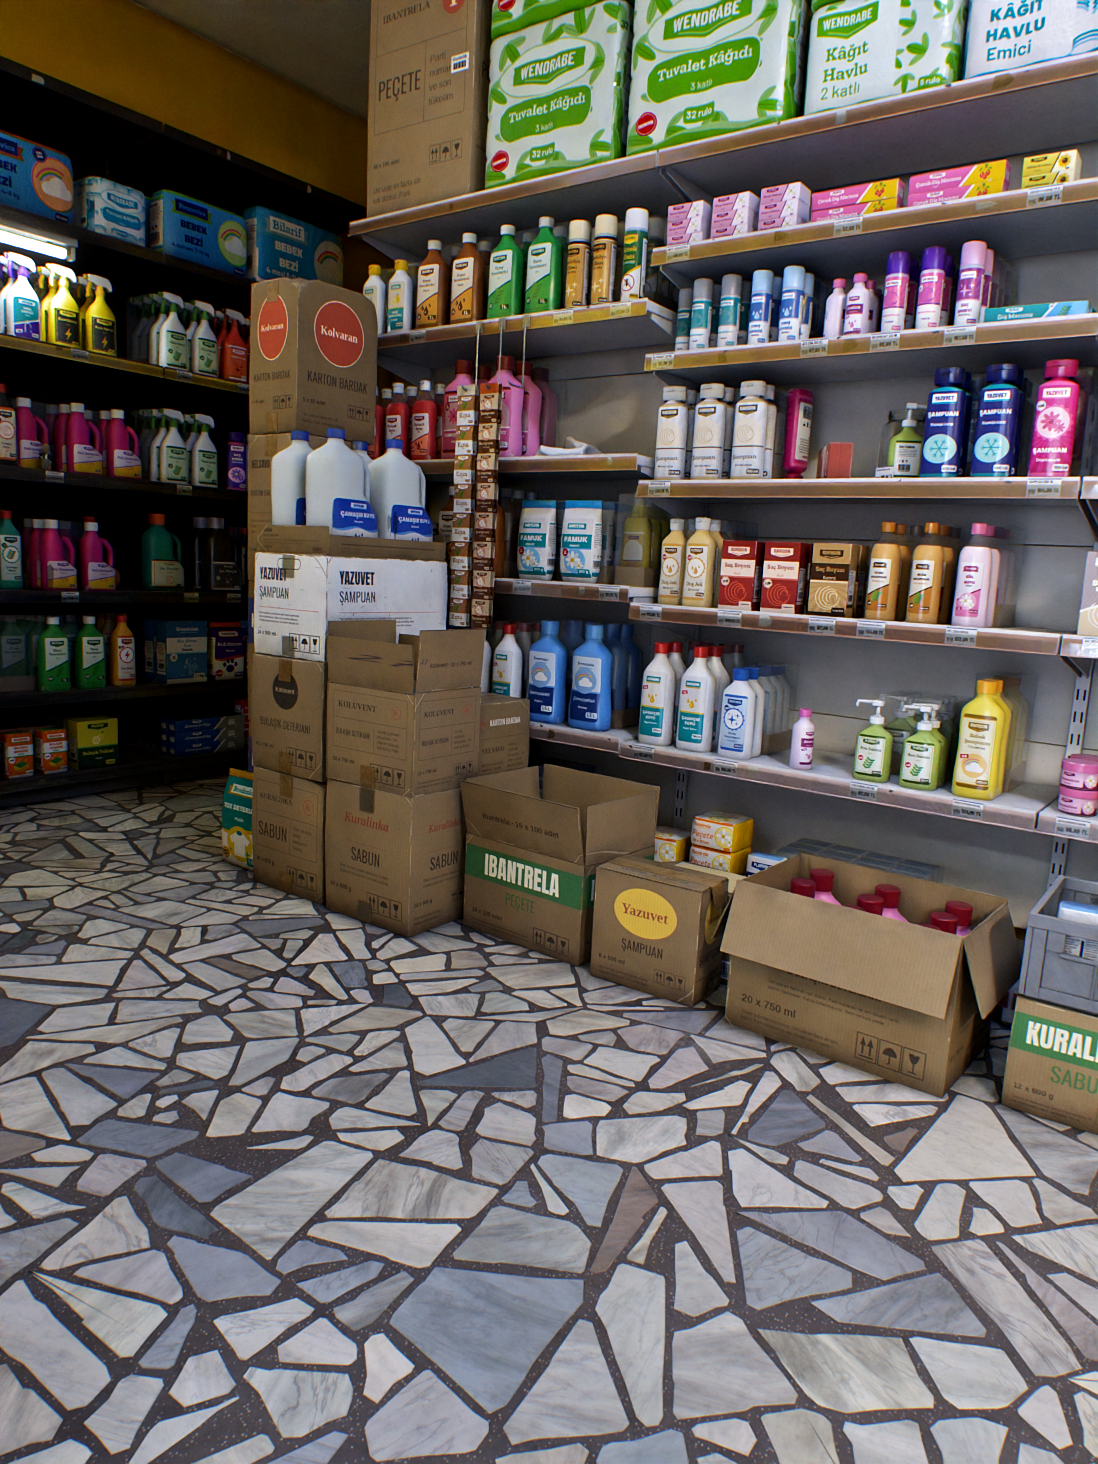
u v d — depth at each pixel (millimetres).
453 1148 1519
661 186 2470
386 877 2382
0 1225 1287
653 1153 1533
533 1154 1516
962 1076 1823
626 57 2412
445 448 2836
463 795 2387
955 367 2011
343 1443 996
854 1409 1068
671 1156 1527
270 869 2662
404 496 2615
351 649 2363
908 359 2172
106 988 2007
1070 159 1846
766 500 2500
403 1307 1186
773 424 2322
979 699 2053
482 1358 1114
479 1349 1127
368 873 2419
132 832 3119
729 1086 1748
